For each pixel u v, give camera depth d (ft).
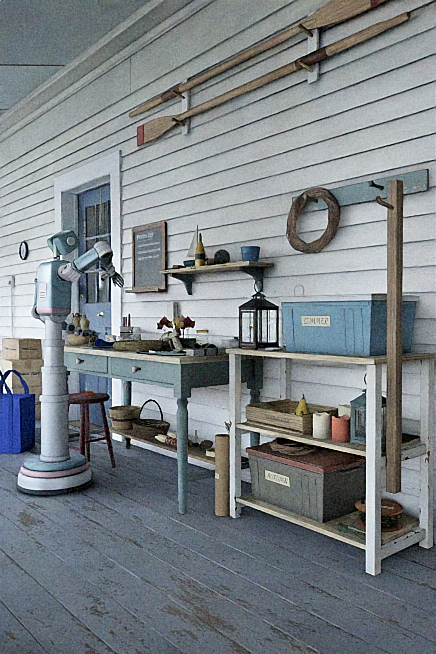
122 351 10.200
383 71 8.245
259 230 10.303
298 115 9.544
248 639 5.535
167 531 8.291
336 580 6.751
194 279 11.781
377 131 8.385
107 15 11.760
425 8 7.773
